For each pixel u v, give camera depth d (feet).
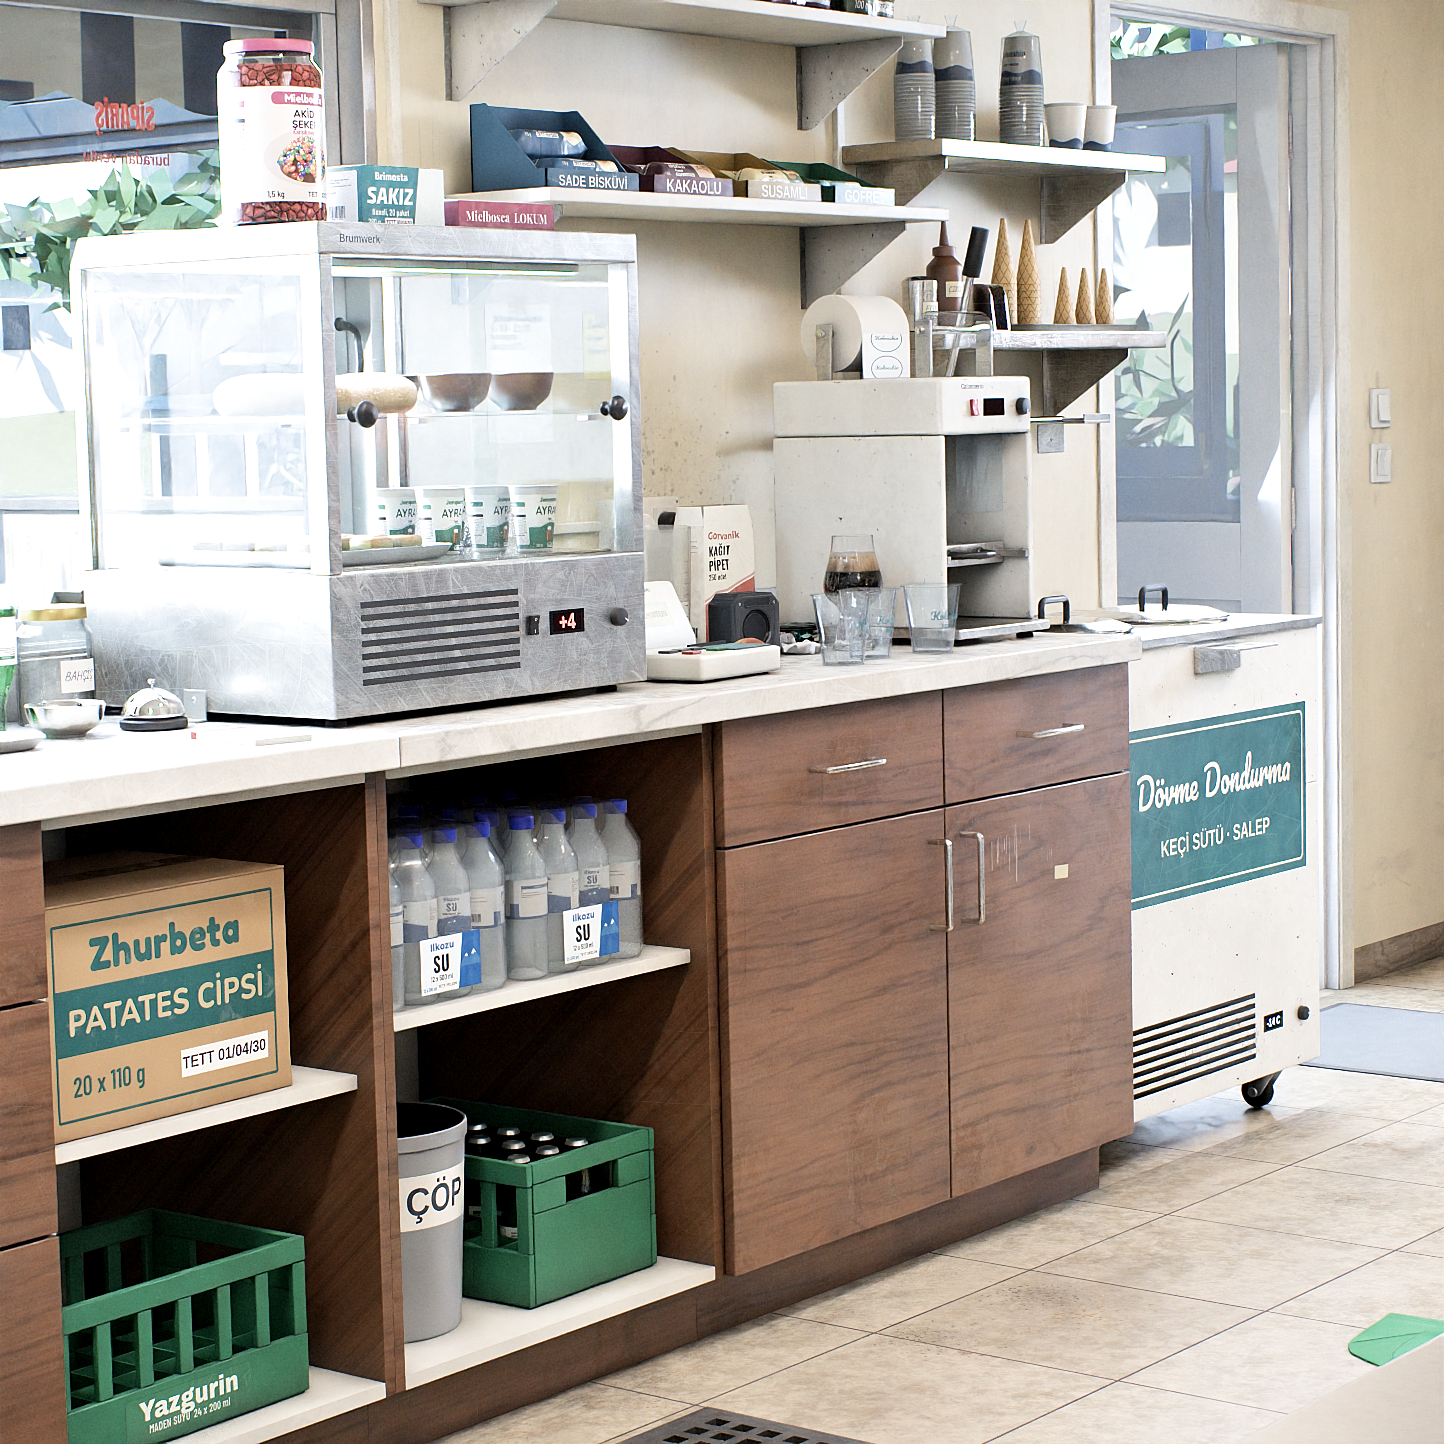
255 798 12.486
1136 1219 17.035
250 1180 13.571
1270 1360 14.508
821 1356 14.729
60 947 11.953
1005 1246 16.557
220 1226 13.254
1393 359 23.671
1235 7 21.649
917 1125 15.939
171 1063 12.409
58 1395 11.757
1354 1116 19.319
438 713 13.762
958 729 16.079
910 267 18.914
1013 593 17.401
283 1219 13.467
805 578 17.245
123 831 13.875
